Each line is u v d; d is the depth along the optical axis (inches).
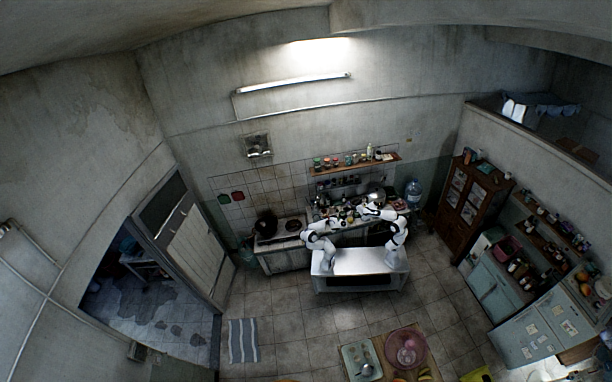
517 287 60.65
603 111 64.81
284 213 121.78
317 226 84.41
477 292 84.29
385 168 115.54
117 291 108.23
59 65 30.41
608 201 33.71
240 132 90.94
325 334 88.29
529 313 48.20
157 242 63.84
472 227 88.60
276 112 88.80
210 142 90.82
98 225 41.59
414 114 99.54
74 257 31.66
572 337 29.40
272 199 114.56
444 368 64.16
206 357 79.45
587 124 78.19
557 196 54.55
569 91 86.03
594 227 38.74
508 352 54.05
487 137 89.04
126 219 54.48
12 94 19.11
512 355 51.59
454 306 87.05
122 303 101.07
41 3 9.66
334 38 74.90
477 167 85.94
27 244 20.92
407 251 121.51
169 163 86.02
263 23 67.77
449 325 79.86
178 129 84.37
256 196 111.68
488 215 83.97
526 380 45.67
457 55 83.85
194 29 63.81
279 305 103.48
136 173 62.17
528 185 68.63
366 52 79.64
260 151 98.67
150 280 116.08
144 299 105.26
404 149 110.76
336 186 112.06
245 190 108.35
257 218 120.70
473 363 61.67
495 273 72.68
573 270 39.56
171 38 63.49
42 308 19.60
